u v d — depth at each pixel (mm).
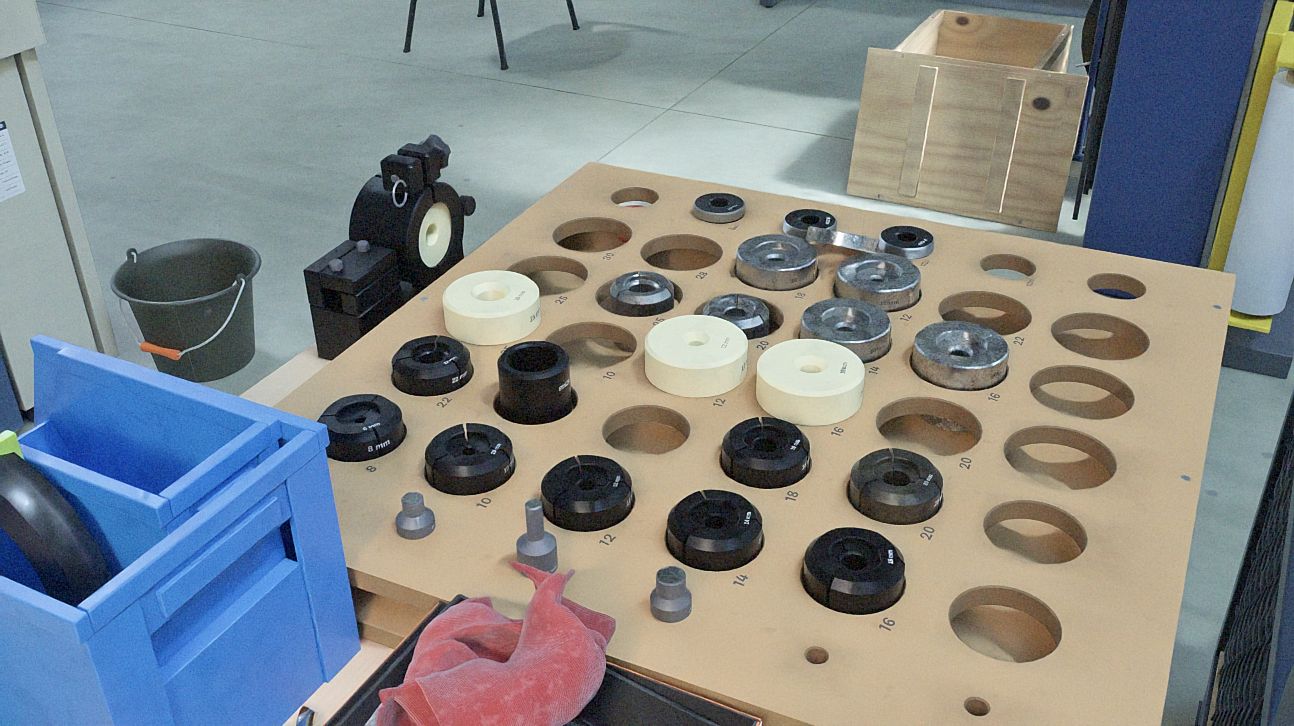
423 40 4994
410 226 1249
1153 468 974
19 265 2591
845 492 954
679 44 4903
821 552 863
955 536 909
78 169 3933
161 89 4549
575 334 1183
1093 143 3009
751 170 3849
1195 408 1043
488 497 956
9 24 2413
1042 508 942
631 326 1172
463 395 1076
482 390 1083
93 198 3745
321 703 873
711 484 965
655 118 4238
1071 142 3371
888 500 916
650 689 797
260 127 4217
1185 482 959
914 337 1147
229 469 788
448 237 1331
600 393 1076
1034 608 857
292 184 3812
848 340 1101
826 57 4742
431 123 4226
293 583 830
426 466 974
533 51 4857
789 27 5065
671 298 1215
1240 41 2629
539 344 1066
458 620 785
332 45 4956
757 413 1046
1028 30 3910
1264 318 2760
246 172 3895
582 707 745
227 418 830
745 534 882
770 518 929
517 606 854
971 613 913
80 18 5310
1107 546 897
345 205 3677
